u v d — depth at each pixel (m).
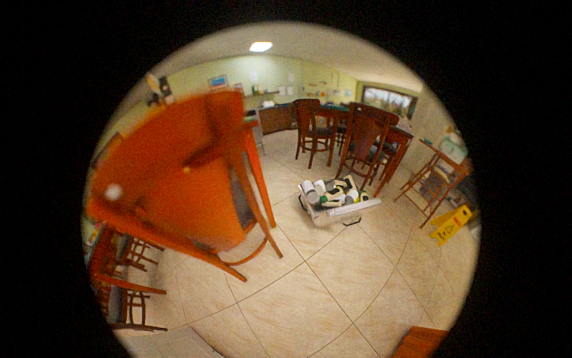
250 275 0.759
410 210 0.861
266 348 0.460
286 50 0.796
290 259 0.798
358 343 0.385
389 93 1.474
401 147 0.483
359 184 1.156
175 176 0.133
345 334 0.449
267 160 1.641
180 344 0.296
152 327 0.333
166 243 0.214
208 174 0.188
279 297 0.659
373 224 0.853
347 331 0.458
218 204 0.260
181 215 0.197
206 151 0.308
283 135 2.426
